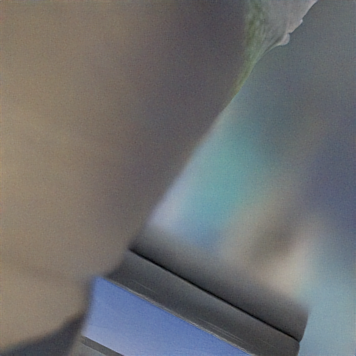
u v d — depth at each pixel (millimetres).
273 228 162
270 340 207
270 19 87
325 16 101
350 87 114
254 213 158
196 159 145
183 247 182
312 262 171
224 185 151
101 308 207
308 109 122
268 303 198
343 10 99
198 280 197
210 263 186
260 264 179
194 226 171
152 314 199
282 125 128
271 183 146
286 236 163
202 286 200
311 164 136
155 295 189
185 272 195
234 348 205
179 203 163
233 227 166
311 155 134
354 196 142
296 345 213
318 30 104
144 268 190
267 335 207
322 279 177
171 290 193
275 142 133
